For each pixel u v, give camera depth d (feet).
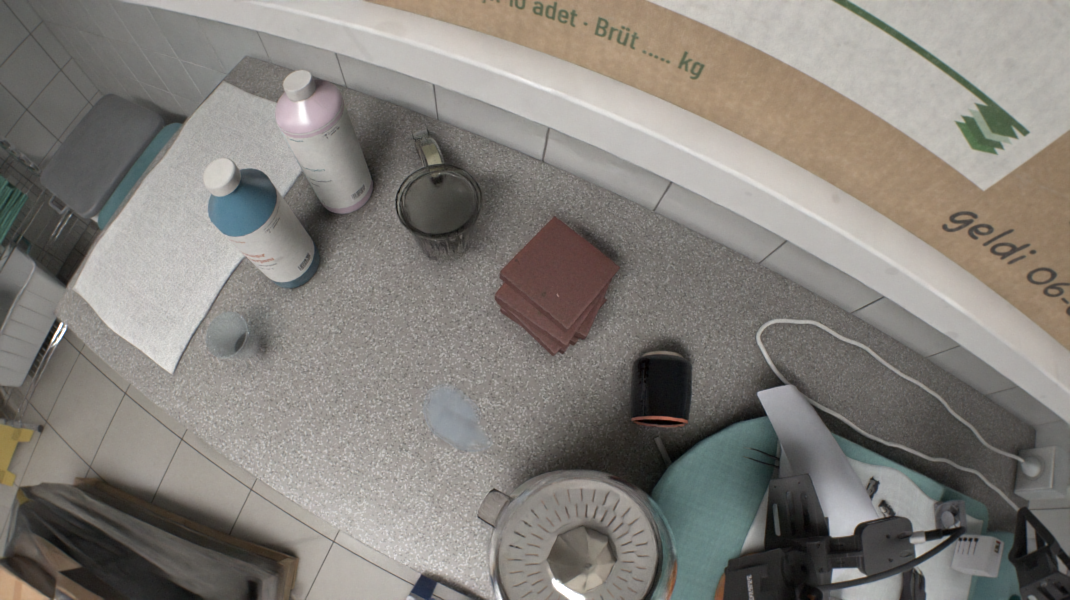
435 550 1.782
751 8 0.392
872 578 0.869
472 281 2.181
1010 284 0.483
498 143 2.454
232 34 2.498
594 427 1.999
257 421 1.891
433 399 1.988
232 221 1.517
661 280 2.252
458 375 2.033
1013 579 1.550
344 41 0.609
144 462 4.359
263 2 0.589
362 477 1.857
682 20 0.443
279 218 1.678
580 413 2.015
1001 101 0.312
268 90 2.504
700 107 0.539
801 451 1.636
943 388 2.173
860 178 0.504
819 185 0.537
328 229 2.219
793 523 1.321
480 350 2.077
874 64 0.371
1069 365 0.487
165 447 4.449
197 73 3.151
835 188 0.538
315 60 2.462
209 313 2.032
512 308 1.857
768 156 0.543
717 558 1.603
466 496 1.866
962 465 2.021
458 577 1.751
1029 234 0.404
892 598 1.545
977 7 0.259
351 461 1.875
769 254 2.294
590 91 0.553
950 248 0.505
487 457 1.926
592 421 2.007
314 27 0.601
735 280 2.285
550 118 0.594
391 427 1.937
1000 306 0.507
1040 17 0.225
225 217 1.506
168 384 1.900
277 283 2.043
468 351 2.071
